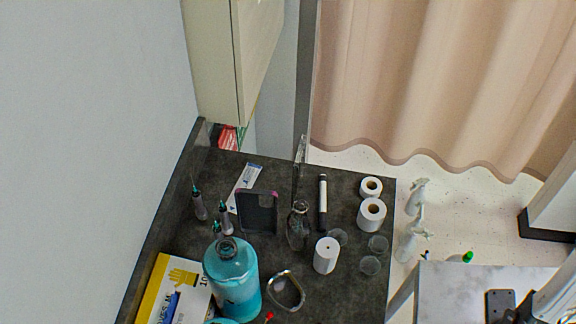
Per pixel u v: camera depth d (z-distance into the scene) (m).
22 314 0.369
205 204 0.887
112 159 0.564
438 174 2.050
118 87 0.547
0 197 0.332
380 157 2.119
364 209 0.823
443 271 0.760
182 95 0.800
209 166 0.951
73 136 0.456
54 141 0.418
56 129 0.418
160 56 0.665
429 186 2.003
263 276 0.784
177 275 0.714
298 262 0.804
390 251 0.817
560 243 1.756
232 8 0.684
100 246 0.555
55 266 0.440
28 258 0.384
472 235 1.819
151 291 0.691
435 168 2.074
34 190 0.390
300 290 0.753
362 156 2.122
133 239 0.669
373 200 0.837
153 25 0.614
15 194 0.357
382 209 0.823
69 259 0.473
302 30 1.211
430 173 2.054
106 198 0.561
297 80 1.369
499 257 1.736
